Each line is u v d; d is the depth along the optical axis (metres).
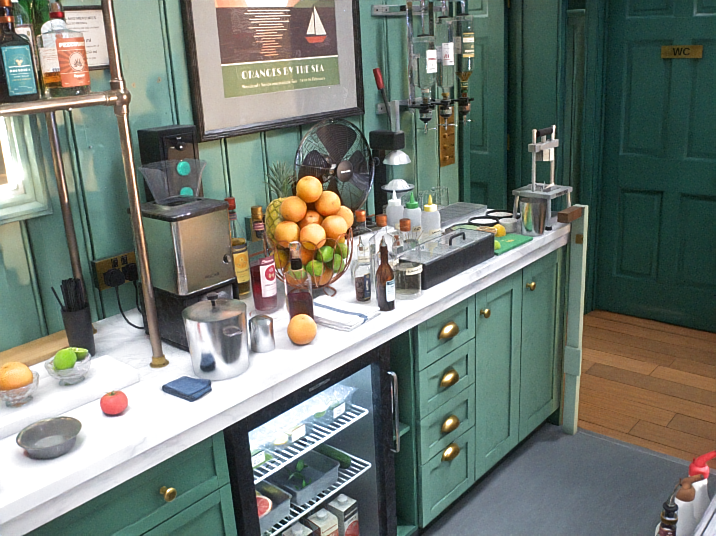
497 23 4.089
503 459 2.919
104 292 2.070
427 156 3.179
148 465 1.463
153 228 1.760
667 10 3.709
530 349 2.817
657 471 2.787
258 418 1.717
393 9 2.724
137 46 2.018
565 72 4.016
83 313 1.773
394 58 2.894
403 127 3.014
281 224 2.026
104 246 2.046
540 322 2.846
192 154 2.059
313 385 1.850
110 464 1.378
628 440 3.016
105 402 1.495
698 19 3.610
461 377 2.437
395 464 2.368
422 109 2.760
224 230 1.820
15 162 1.788
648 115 3.922
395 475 2.382
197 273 1.777
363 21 2.718
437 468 2.417
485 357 2.527
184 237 1.729
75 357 1.577
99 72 1.944
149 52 2.050
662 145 3.921
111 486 1.402
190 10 2.106
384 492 2.194
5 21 1.392
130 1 1.977
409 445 2.299
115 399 1.497
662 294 4.138
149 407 1.544
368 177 2.568
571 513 2.578
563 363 3.076
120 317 2.084
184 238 1.729
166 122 2.135
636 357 3.772
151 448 1.462
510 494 2.711
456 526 2.550
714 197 3.808
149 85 2.069
